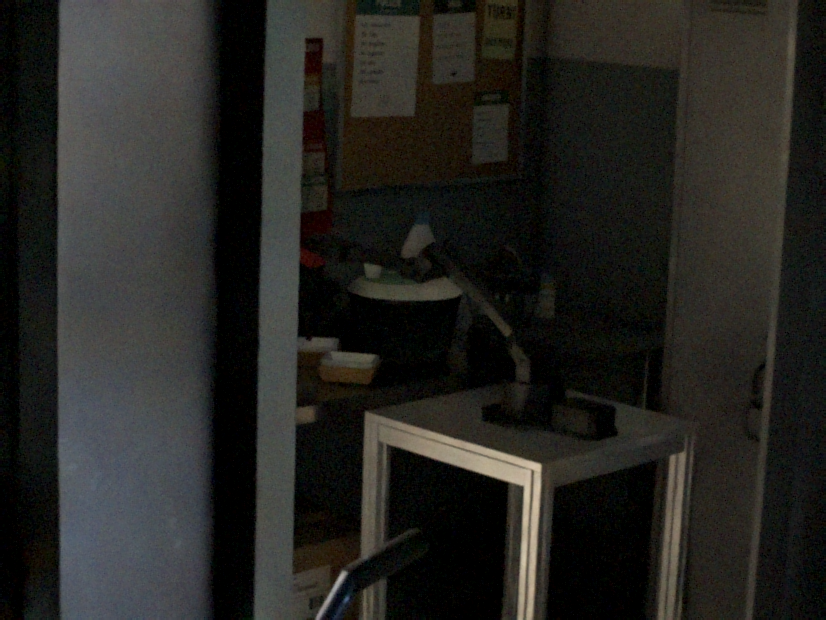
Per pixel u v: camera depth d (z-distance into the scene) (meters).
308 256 4.036
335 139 4.319
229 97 1.369
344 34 4.270
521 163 4.785
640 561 4.736
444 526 4.842
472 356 4.252
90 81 1.274
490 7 4.610
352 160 4.361
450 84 4.555
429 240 4.402
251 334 1.383
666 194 4.611
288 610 1.447
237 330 1.394
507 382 3.736
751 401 3.606
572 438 3.630
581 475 3.537
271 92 1.347
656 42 4.575
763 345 3.862
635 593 4.745
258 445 1.396
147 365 1.353
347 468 4.549
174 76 1.326
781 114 3.763
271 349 1.389
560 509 4.981
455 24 4.531
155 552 1.387
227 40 1.364
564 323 4.654
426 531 4.795
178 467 1.390
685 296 3.990
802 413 3.862
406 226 4.556
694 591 4.065
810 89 3.576
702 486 4.017
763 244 3.833
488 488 4.944
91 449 1.328
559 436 3.641
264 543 1.416
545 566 3.505
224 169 1.383
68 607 1.336
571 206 4.831
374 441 3.767
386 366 4.123
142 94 1.309
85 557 1.340
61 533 1.321
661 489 4.098
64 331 1.294
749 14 3.787
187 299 1.370
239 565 1.427
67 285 1.290
